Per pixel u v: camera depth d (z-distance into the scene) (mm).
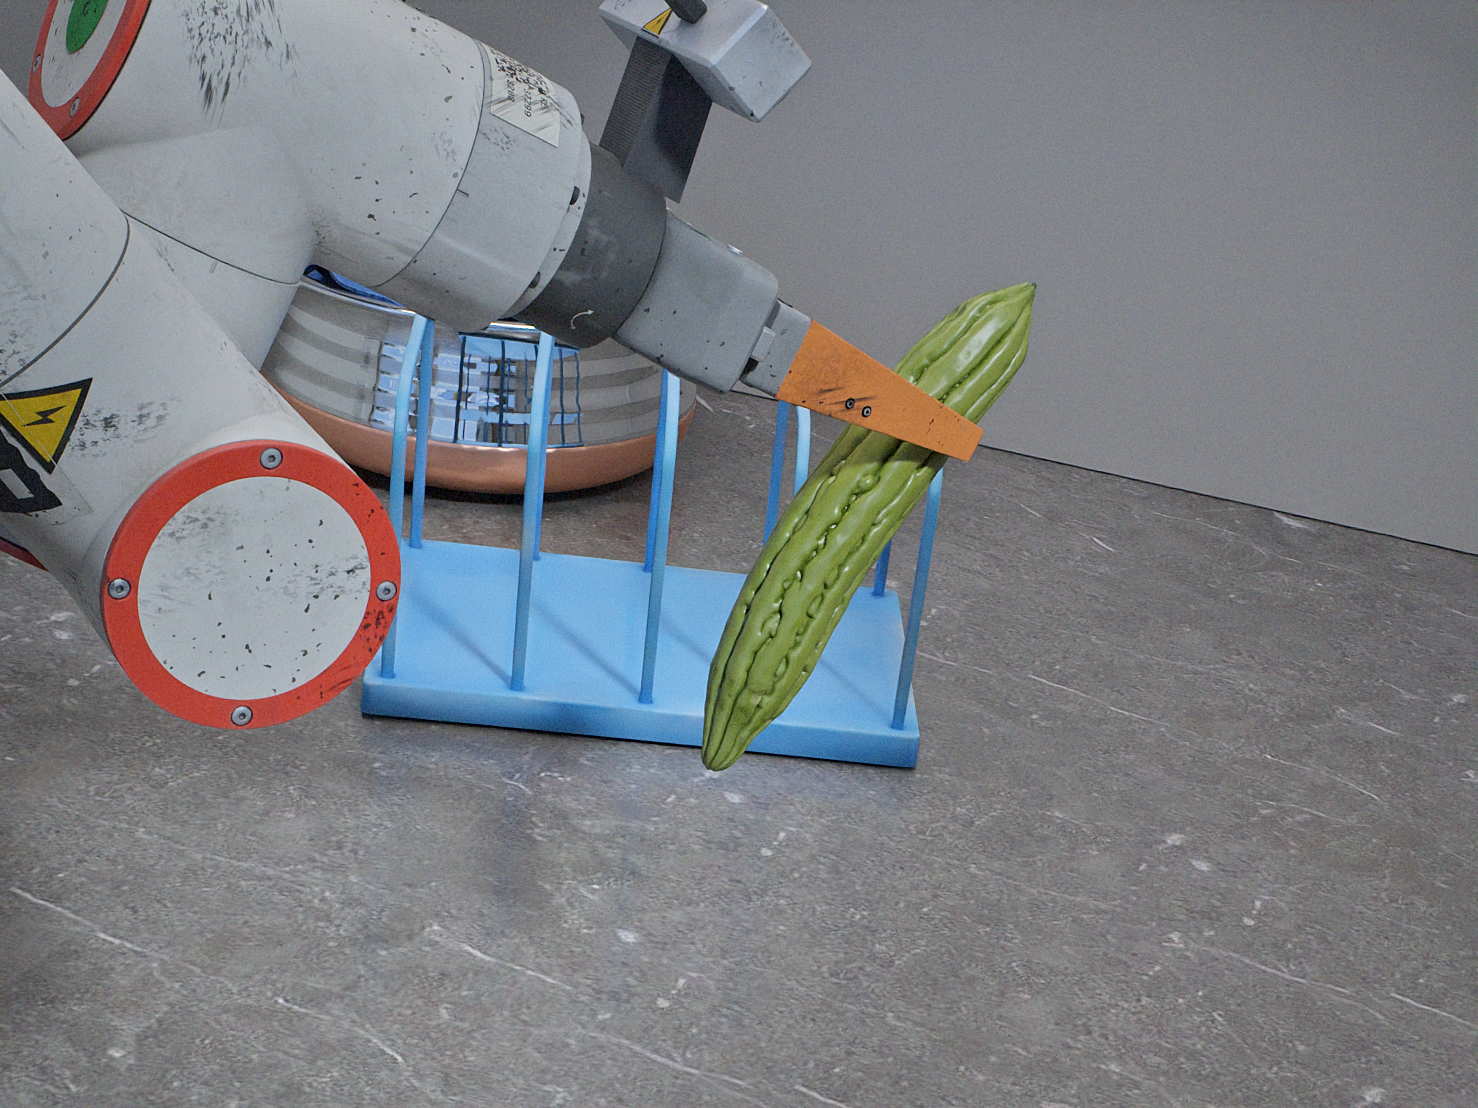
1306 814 1340
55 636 1308
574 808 1237
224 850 1161
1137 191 1622
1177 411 1677
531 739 1289
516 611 1269
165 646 743
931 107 1627
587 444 1502
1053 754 1356
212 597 743
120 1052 1025
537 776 1258
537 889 1172
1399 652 1529
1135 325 1658
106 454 717
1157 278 1643
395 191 823
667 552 1500
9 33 1732
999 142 1627
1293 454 1673
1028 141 1623
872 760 1312
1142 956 1198
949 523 1596
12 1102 989
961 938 1188
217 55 783
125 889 1124
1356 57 1562
